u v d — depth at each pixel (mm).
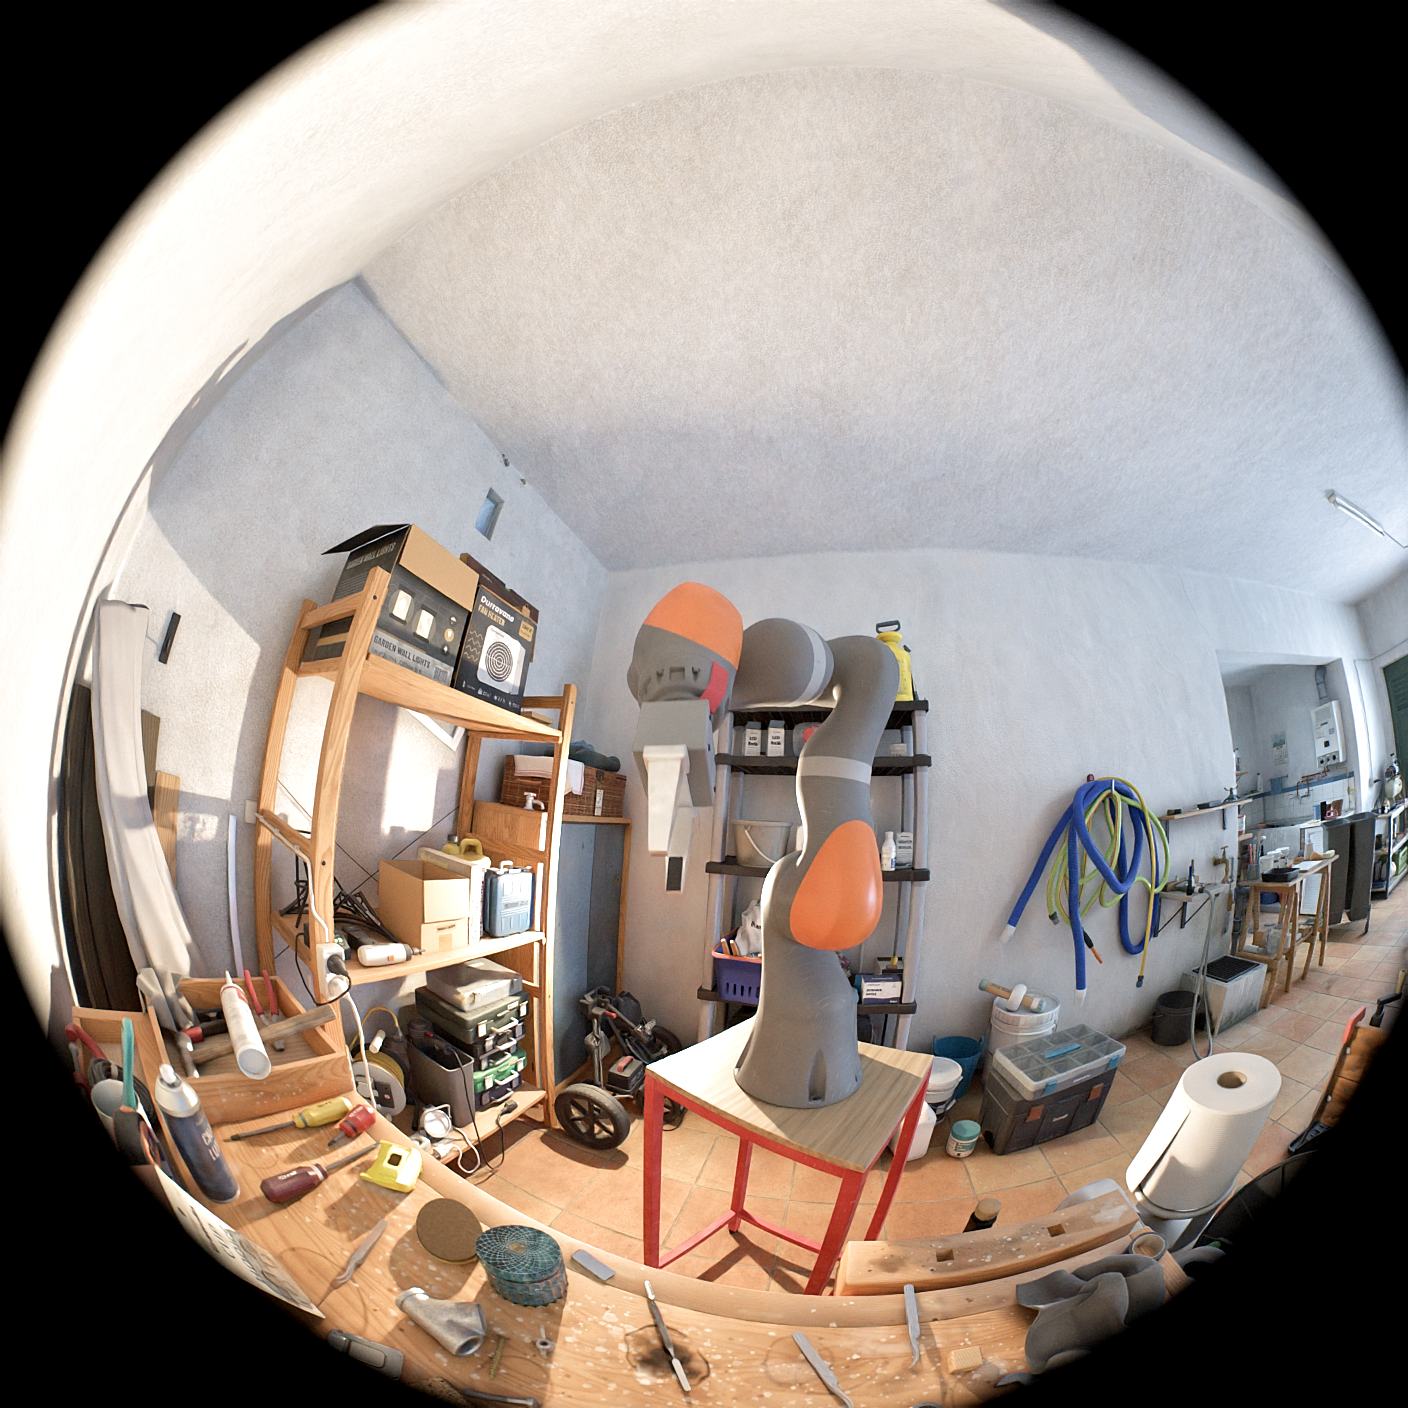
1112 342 728
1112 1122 548
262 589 708
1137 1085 661
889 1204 417
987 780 1794
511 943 1062
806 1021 535
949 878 1711
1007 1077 900
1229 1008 596
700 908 1978
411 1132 571
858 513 1995
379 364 920
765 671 599
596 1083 1118
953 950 1595
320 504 859
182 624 465
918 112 290
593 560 2557
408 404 1107
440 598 971
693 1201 700
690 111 385
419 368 1103
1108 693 1700
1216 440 782
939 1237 150
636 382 1347
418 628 902
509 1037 1035
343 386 815
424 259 691
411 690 938
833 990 572
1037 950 1454
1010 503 1698
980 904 1627
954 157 391
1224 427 697
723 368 1284
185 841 429
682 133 452
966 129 291
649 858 2121
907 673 1770
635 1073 1223
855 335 1079
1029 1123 702
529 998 1252
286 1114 150
